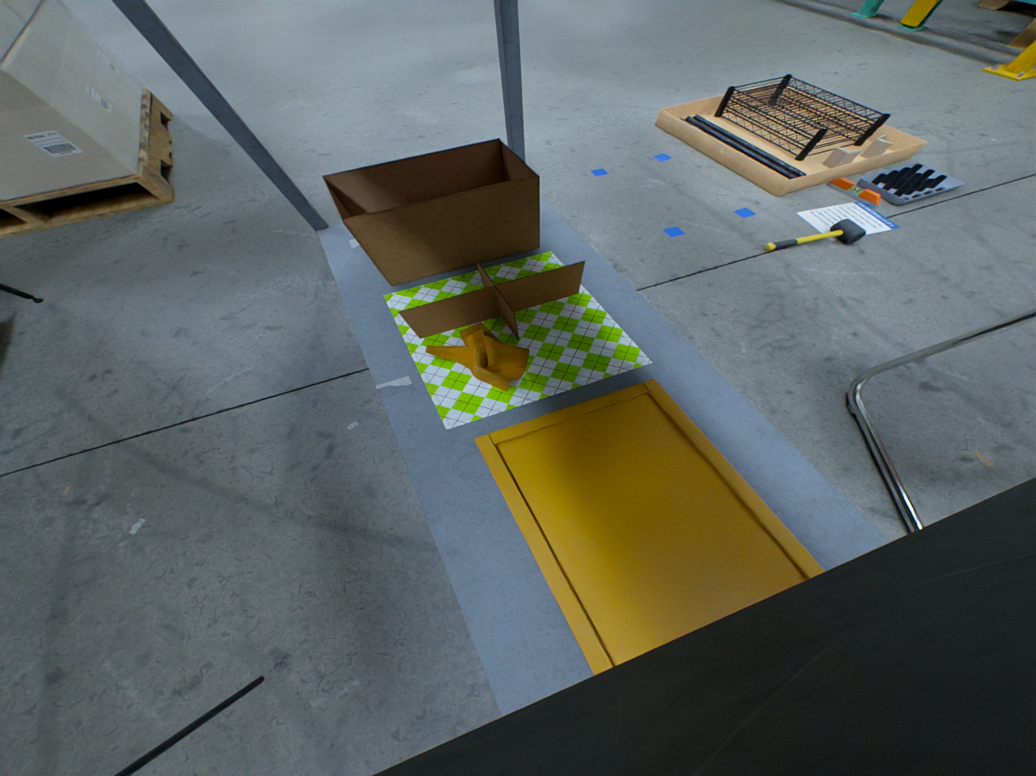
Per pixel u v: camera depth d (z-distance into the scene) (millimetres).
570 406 605
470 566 503
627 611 459
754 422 599
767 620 69
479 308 685
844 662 52
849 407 802
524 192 676
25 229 1269
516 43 686
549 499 535
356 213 774
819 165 1305
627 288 770
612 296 760
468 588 489
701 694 56
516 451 576
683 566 483
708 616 453
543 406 629
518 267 816
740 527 505
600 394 638
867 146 1359
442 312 654
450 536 524
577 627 444
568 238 863
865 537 503
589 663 426
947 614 54
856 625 59
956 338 599
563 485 545
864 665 50
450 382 662
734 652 63
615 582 476
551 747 56
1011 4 2060
